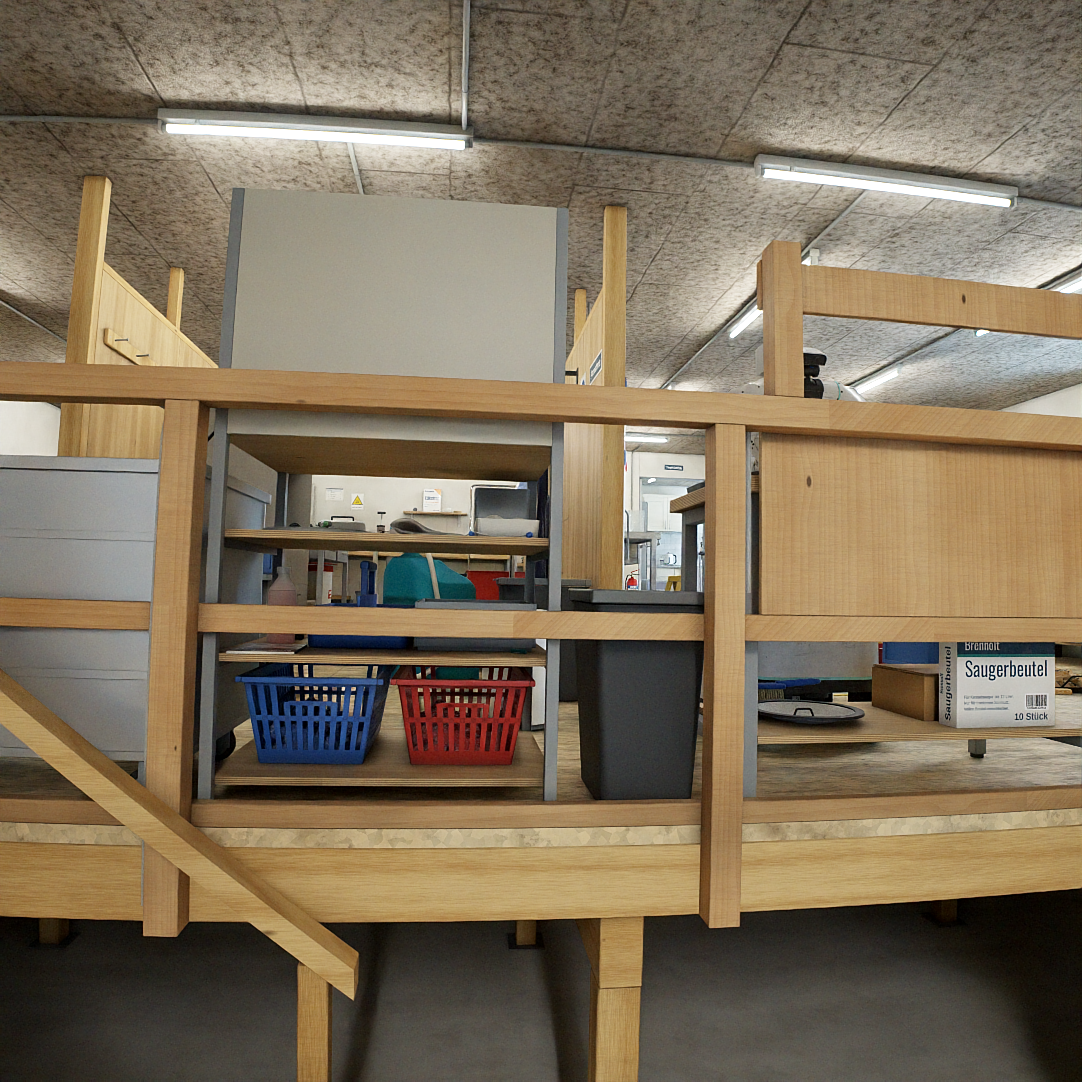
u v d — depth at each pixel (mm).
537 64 2466
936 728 1823
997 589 1723
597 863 1576
